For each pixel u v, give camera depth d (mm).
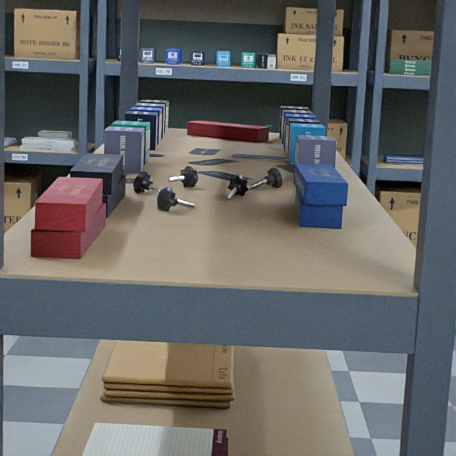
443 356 959
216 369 1794
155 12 5097
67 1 5094
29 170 5259
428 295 948
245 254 1080
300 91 5161
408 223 4859
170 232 1175
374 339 958
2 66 939
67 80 5168
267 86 5159
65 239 1021
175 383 1734
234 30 5108
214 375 1763
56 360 3672
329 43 2247
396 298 950
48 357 3701
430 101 938
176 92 5172
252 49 5125
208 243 1125
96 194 1112
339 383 3565
